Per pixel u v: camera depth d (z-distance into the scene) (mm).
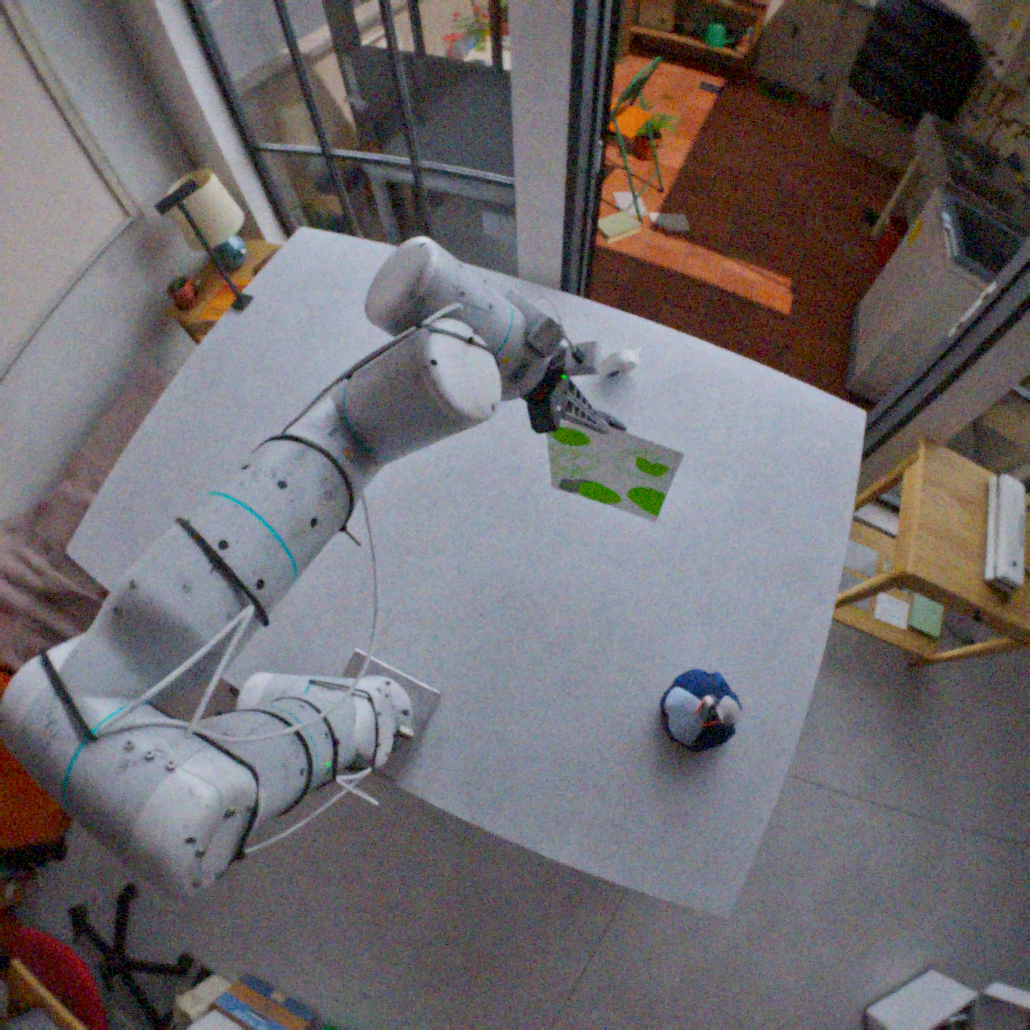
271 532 355
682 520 1127
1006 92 1669
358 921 1390
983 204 1460
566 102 920
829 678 1656
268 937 1349
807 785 1519
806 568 1075
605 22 778
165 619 283
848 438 1197
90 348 1477
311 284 1437
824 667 1672
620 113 2129
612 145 2846
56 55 799
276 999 1211
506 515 1142
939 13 1757
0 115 744
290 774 381
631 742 957
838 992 1190
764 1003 1213
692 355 1296
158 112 1261
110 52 957
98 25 854
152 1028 1121
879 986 1172
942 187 1528
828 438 1198
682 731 885
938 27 1823
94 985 845
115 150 1197
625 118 2116
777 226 2544
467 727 977
